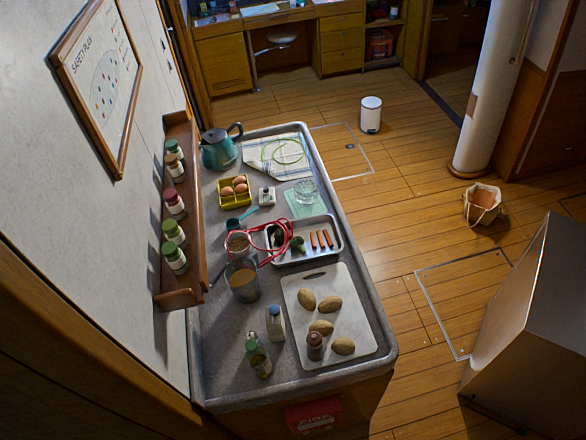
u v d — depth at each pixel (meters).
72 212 0.545
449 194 2.618
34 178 0.454
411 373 1.832
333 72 3.794
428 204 2.576
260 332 1.122
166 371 0.792
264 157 1.669
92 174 0.648
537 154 2.475
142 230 0.869
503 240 2.303
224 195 1.494
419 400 1.736
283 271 1.261
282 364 1.049
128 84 0.956
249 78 3.653
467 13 3.781
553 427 1.409
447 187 2.665
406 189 2.693
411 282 2.187
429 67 3.870
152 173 1.064
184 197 1.106
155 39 1.481
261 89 3.848
